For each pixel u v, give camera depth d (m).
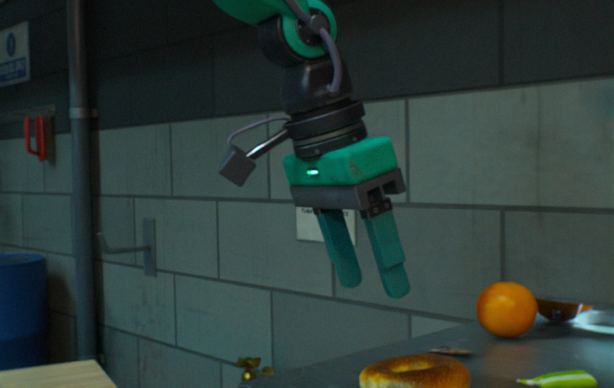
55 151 2.501
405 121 1.388
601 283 1.123
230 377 1.827
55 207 2.520
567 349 0.901
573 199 1.150
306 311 1.612
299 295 1.627
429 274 1.362
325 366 0.846
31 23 2.599
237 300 1.793
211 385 1.888
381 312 1.452
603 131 1.110
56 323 2.554
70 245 2.448
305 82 0.594
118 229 2.207
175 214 1.977
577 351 0.890
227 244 1.813
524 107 1.205
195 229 1.911
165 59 1.980
